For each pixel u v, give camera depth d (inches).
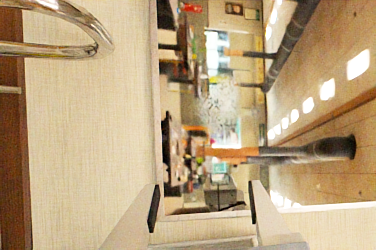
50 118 20.98
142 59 22.72
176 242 23.24
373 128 27.94
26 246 20.41
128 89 22.44
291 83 25.51
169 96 22.62
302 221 26.67
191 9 23.06
